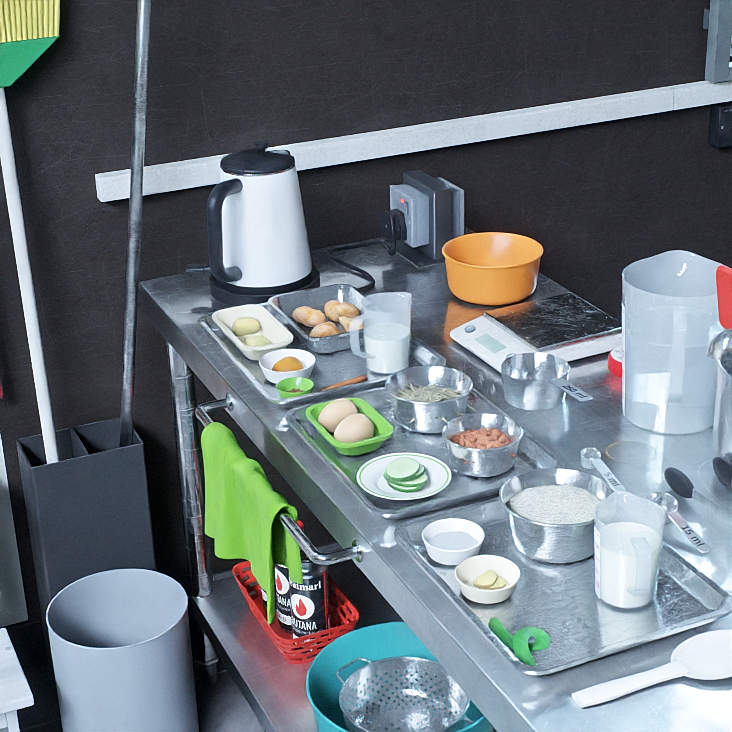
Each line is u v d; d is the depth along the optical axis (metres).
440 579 1.541
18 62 2.303
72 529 2.541
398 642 2.341
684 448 1.836
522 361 2.002
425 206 2.436
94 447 2.630
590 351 2.080
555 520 1.597
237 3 2.467
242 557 1.953
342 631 2.429
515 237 2.353
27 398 2.576
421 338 2.171
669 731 1.340
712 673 1.411
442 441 1.868
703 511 1.695
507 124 2.746
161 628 2.591
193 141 2.526
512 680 1.416
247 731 2.592
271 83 2.547
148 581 2.557
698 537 1.627
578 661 1.406
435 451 1.844
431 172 2.750
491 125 2.732
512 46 2.721
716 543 1.631
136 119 2.366
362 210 2.718
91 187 2.480
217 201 2.195
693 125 2.967
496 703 1.414
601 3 2.768
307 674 2.215
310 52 2.556
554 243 2.932
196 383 2.707
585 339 2.077
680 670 1.410
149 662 2.377
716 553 1.612
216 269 2.233
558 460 1.771
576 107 2.797
